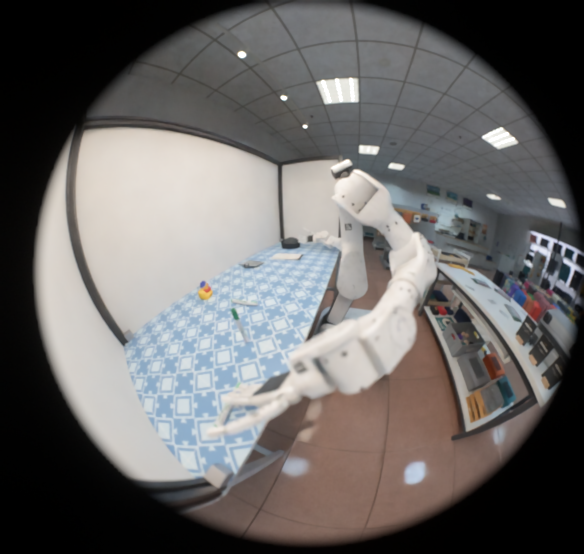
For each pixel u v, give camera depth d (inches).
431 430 10.00
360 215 14.17
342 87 28.09
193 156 16.40
